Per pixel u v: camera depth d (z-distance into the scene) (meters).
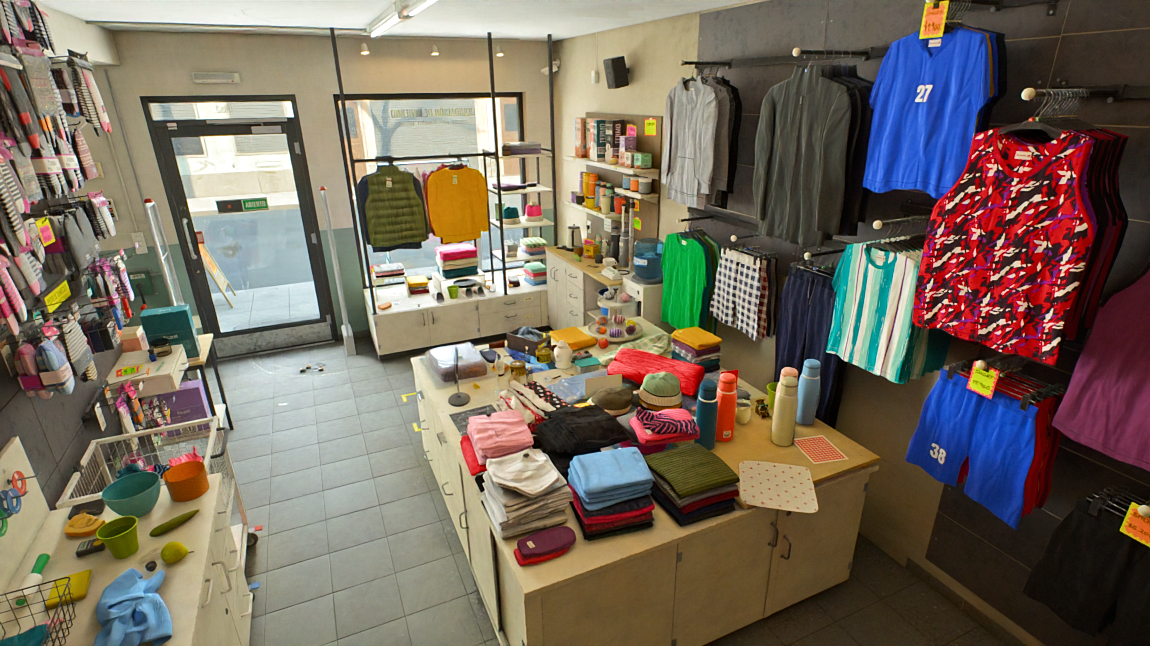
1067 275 1.766
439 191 5.353
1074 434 1.942
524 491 2.137
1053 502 2.334
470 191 5.482
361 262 5.869
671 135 3.718
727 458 2.609
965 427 2.260
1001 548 2.557
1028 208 1.834
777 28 3.204
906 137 2.281
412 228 5.349
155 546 2.110
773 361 3.687
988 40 2.003
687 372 3.191
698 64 3.446
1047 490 2.191
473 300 5.610
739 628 2.619
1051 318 1.828
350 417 4.520
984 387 2.139
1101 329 1.825
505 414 2.767
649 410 2.962
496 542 2.421
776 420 2.667
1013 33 2.186
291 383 5.066
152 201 4.679
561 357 3.533
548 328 6.119
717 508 2.294
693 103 3.470
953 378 2.277
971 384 2.183
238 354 5.581
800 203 2.759
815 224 2.691
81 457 2.689
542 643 2.114
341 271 5.722
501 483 2.110
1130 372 1.777
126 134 4.686
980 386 2.153
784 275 3.470
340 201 5.510
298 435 4.289
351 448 4.123
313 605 2.857
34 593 1.892
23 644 1.688
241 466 3.938
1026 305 1.885
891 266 2.395
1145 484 2.054
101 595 1.868
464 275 5.841
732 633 2.683
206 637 1.966
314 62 5.059
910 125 2.255
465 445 2.687
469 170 5.409
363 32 4.499
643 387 2.986
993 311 1.988
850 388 3.168
